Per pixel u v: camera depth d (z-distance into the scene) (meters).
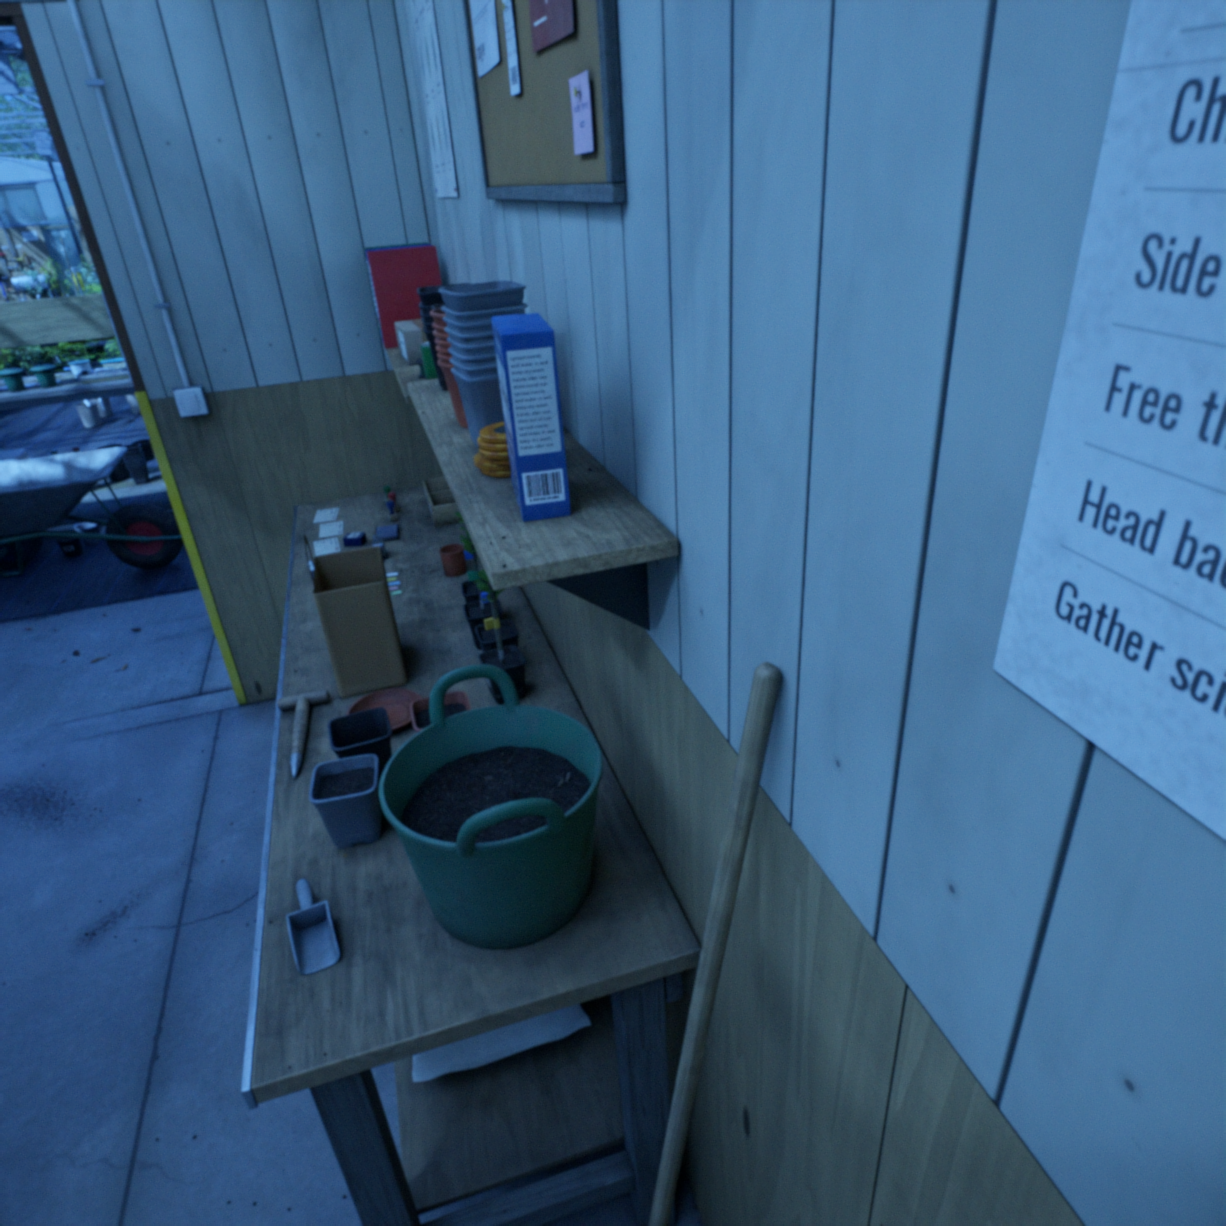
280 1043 1.100
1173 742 0.364
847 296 0.541
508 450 1.110
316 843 1.434
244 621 3.184
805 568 0.676
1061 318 0.382
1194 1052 0.391
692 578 0.937
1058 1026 0.482
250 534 3.048
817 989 0.820
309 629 2.140
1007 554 0.446
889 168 0.476
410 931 1.252
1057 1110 0.498
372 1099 1.205
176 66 2.405
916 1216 0.707
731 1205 1.345
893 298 0.496
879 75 0.469
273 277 2.711
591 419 1.225
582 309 1.156
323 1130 1.797
